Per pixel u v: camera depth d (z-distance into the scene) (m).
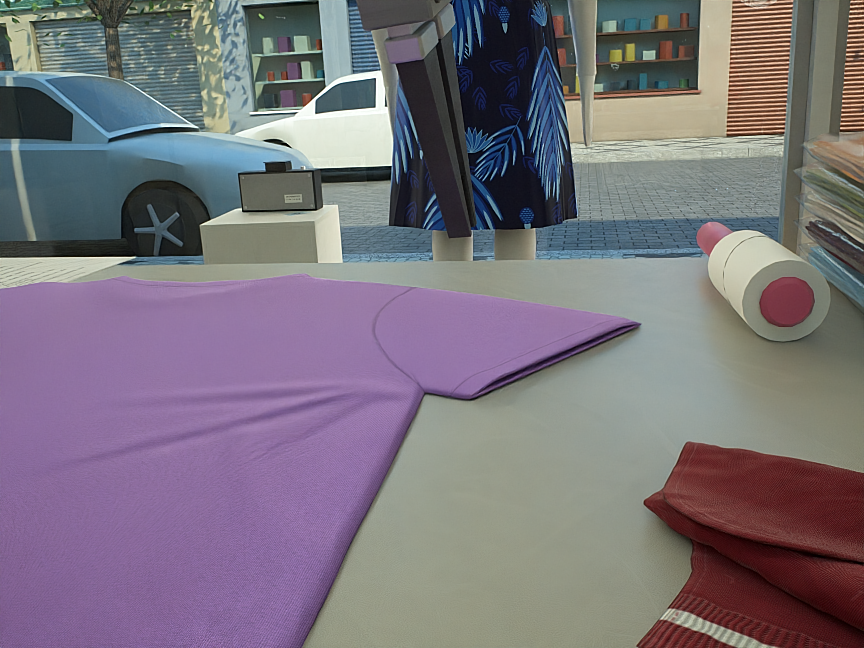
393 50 0.392
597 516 0.292
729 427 0.361
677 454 0.338
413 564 0.269
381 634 0.235
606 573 0.258
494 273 0.686
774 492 0.281
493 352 0.464
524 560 0.268
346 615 0.244
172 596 0.251
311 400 0.406
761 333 0.473
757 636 0.222
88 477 0.334
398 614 0.243
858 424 0.357
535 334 0.494
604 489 0.312
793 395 0.393
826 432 0.351
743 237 0.535
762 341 0.475
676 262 0.691
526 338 0.487
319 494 0.313
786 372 0.424
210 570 0.264
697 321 0.521
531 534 0.283
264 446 0.355
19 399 0.429
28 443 0.371
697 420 0.370
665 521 0.278
